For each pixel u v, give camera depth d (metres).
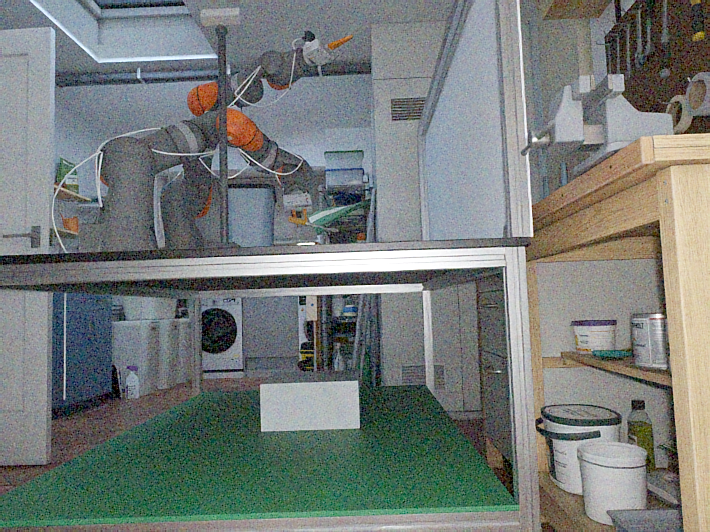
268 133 5.128
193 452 1.622
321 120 4.825
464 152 1.838
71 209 4.366
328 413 1.875
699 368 0.755
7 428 2.396
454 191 2.063
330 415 1.874
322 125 4.957
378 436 1.743
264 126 4.930
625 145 0.819
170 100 4.257
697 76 1.482
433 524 1.118
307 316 3.839
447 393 3.029
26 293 2.439
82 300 3.796
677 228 0.771
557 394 1.663
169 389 4.689
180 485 1.313
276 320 6.074
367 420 1.996
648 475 1.369
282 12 3.057
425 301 2.850
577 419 1.385
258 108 4.489
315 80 3.979
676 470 1.486
